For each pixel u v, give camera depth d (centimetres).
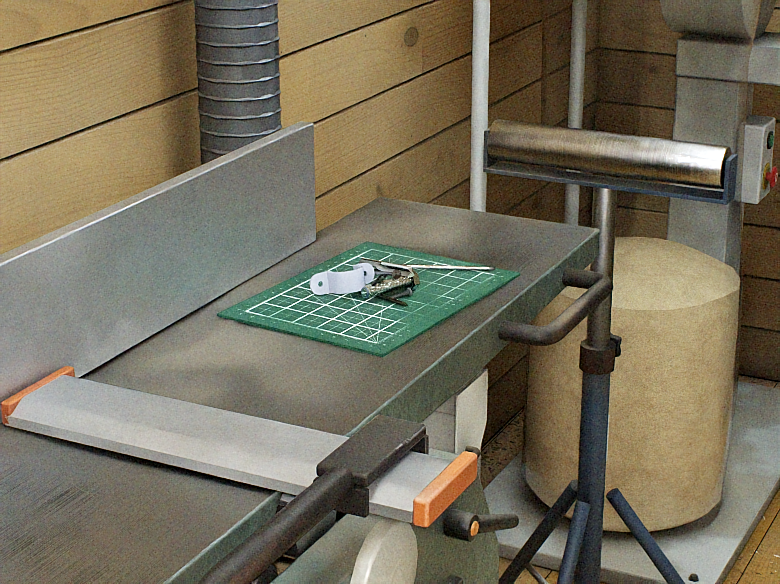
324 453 111.1
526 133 206.3
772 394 328.8
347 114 239.6
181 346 135.1
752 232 334.3
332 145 236.9
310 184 157.9
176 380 128.3
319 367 130.7
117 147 188.6
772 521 284.1
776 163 327.3
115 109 187.0
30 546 103.1
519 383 325.9
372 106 246.7
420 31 257.9
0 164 170.3
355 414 122.1
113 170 188.6
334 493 103.4
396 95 253.6
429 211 170.7
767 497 286.9
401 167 259.5
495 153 208.7
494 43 286.6
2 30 167.1
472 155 253.5
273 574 108.8
